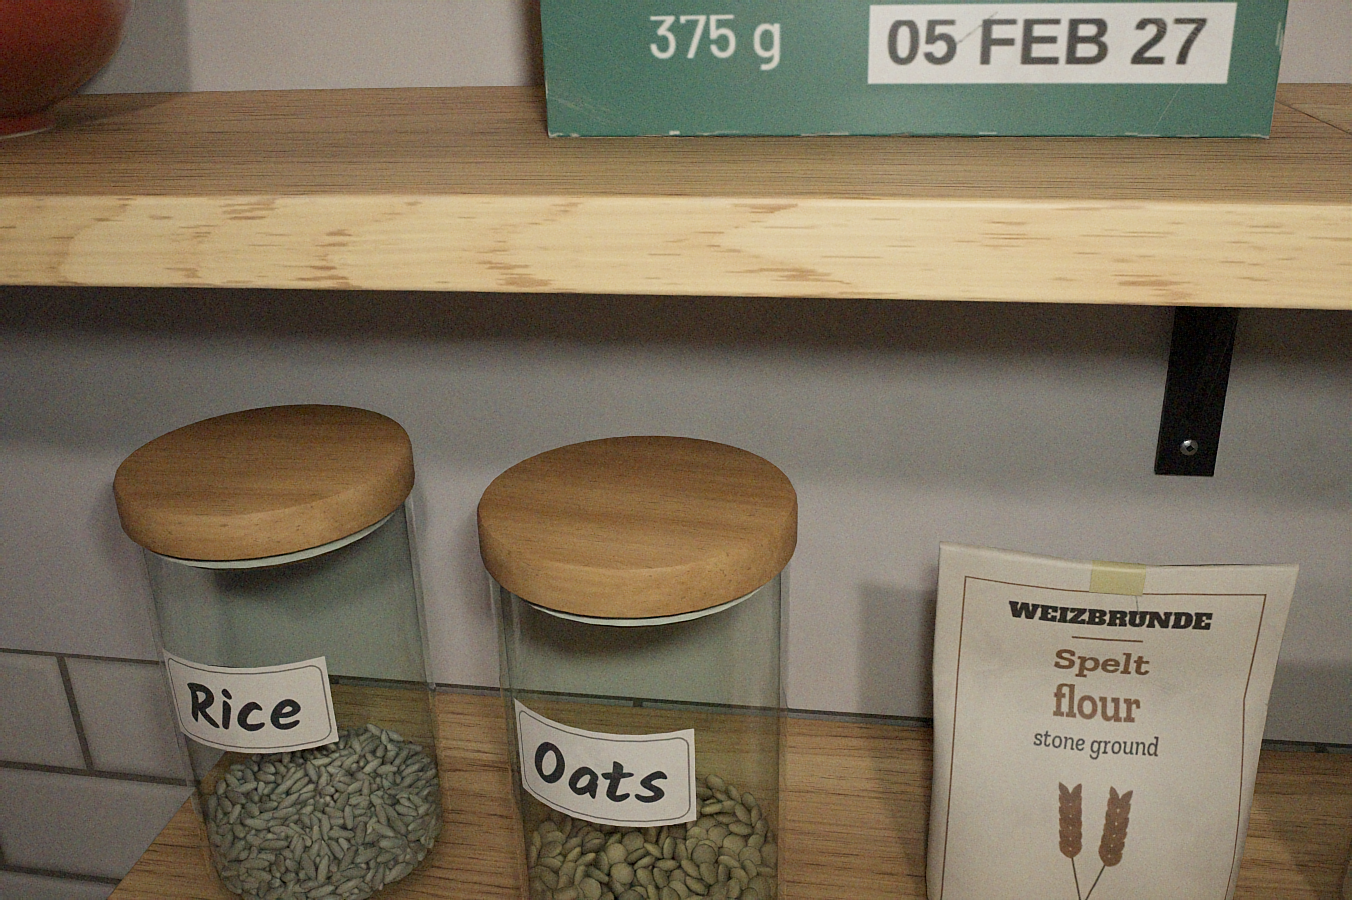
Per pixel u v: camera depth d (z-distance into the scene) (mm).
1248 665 387
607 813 371
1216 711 394
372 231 268
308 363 531
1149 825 388
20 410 565
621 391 512
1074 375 478
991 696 408
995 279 250
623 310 498
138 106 443
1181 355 460
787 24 314
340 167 301
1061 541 506
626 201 257
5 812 669
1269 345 461
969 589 394
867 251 252
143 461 414
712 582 342
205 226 274
